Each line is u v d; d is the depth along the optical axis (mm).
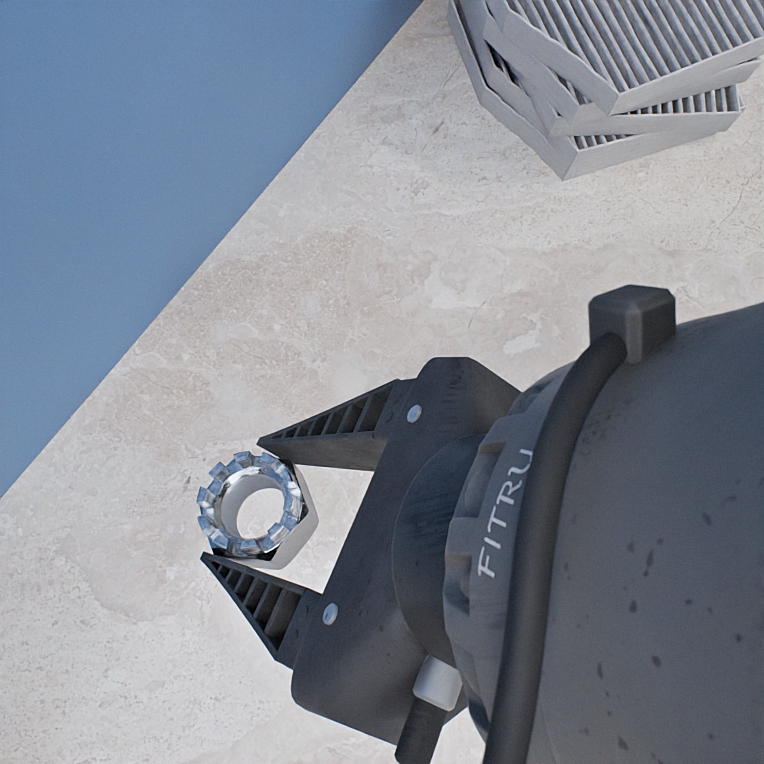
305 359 685
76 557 646
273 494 658
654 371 119
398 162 728
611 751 101
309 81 659
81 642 631
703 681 87
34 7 365
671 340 127
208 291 698
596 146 670
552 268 705
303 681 207
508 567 122
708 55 597
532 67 635
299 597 252
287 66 609
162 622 635
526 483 113
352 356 686
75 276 537
